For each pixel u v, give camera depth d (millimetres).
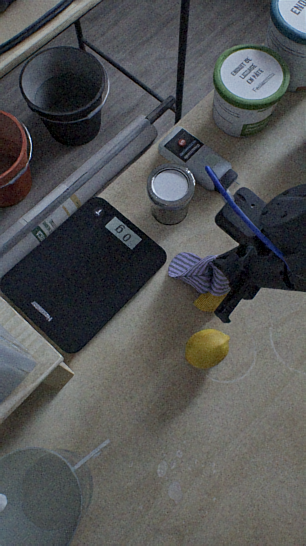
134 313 683
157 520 589
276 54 734
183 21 1229
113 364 656
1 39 835
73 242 703
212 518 591
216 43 1885
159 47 1873
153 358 660
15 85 1794
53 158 1682
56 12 852
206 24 1919
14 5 863
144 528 586
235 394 644
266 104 705
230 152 786
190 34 1899
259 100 704
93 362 657
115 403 638
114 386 646
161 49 1870
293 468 613
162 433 625
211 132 800
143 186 760
